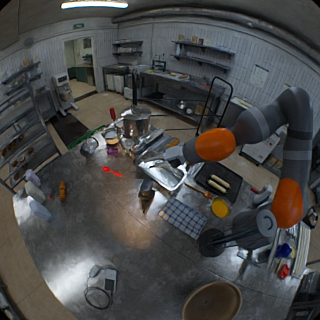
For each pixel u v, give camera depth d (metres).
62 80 2.118
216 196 0.767
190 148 0.484
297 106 0.245
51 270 0.345
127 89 3.120
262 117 0.338
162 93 3.410
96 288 0.359
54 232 0.497
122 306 0.317
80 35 1.997
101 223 0.595
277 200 0.345
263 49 1.299
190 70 2.571
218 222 0.653
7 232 0.782
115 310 0.294
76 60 5.061
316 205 1.409
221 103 2.632
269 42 1.106
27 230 0.438
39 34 1.060
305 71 0.936
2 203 1.020
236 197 0.749
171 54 2.330
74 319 0.395
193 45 2.063
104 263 0.459
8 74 0.993
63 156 0.858
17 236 0.839
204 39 1.869
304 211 0.260
